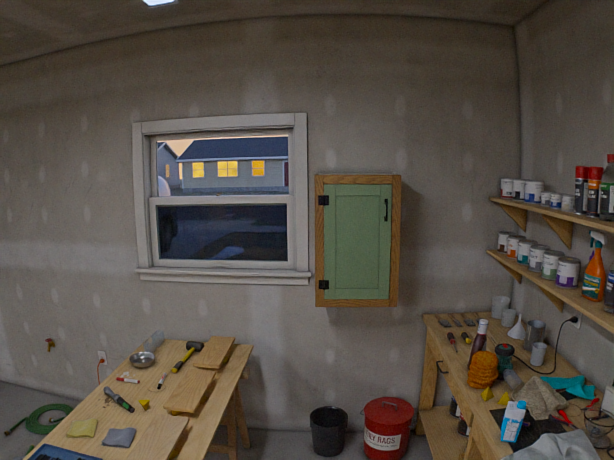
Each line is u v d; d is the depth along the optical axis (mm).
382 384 2468
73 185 2425
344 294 2082
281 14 2139
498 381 1503
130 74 2285
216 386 1853
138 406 1618
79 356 2630
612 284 1127
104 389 1672
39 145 2404
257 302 2442
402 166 2254
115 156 2372
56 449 1211
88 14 1789
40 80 2332
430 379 2369
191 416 1582
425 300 2362
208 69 2249
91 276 2513
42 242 2511
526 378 1490
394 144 2239
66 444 1257
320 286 2083
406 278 2351
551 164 1817
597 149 1390
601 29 1258
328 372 2481
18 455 1955
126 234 2444
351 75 2197
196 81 2265
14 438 2099
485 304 2338
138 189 2376
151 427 1374
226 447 2002
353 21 2145
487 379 1439
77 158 2395
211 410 1641
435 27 2111
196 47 2233
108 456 1237
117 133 2349
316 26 2166
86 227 2461
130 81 2292
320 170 2293
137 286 2493
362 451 2313
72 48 2282
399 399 2368
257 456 2275
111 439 1337
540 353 1562
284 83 2232
